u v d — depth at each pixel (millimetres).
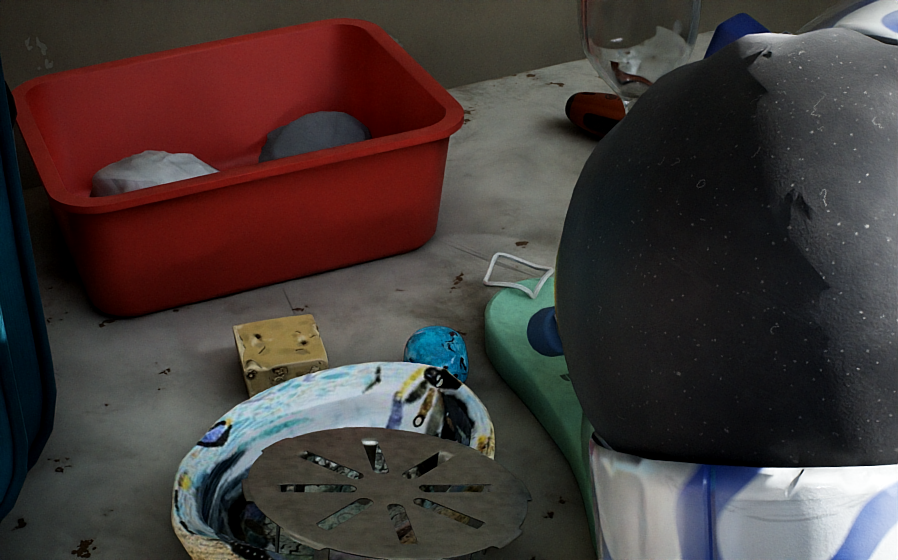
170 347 773
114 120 883
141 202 746
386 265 833
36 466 694
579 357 287
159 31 956
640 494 276
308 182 786
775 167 257
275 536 644
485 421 658
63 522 662
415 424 686
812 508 258
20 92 848
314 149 839
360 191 803
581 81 1019
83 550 647
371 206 811
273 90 915
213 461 645
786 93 265
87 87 870
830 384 252
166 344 775
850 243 250
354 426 687
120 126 886
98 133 882
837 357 251
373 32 902
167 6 950
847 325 250
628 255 270
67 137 876
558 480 683
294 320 755
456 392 680
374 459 637
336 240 815
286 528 561
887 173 254
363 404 687
